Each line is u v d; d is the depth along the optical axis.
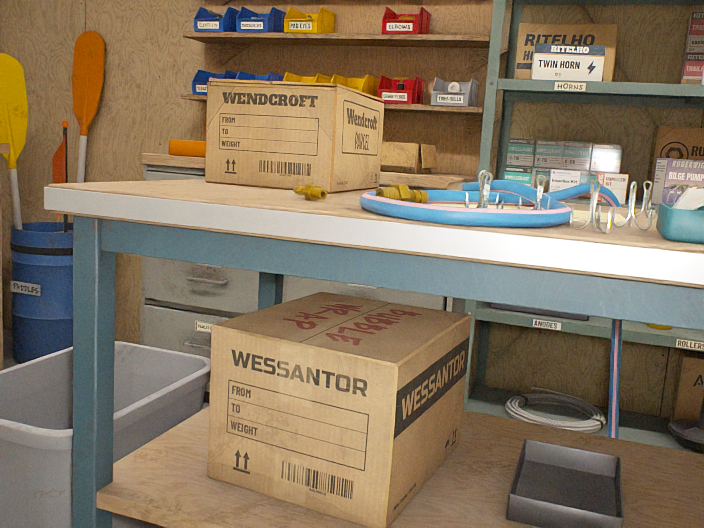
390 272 0.705
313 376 0.833
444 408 0.974
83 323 0.837
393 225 0.672
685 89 1.891
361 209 0.746
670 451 1.116
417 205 0.657
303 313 0.984
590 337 2.446
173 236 0.786
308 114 0.962
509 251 0.638
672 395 2.381
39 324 2.791
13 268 2.812
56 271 2.769
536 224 0.662
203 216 0.741
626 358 2.415
